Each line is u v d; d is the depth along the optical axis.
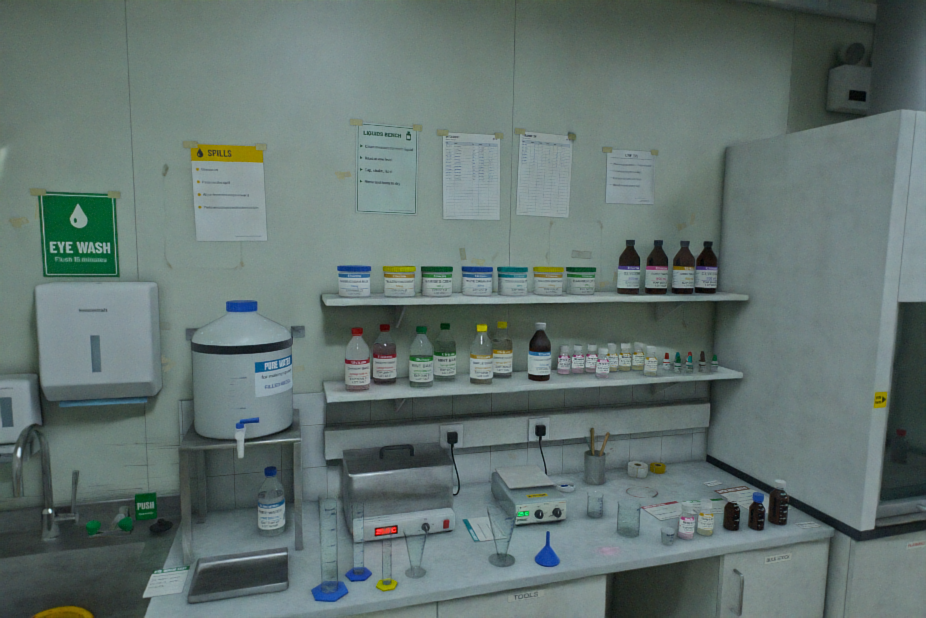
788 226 2.098
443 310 2.124
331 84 1.926
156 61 1.775
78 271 1.776
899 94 2.164
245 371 1.642
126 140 1.776
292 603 1.468
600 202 2.256
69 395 1.717
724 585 1.824
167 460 1.912
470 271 1.975
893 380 2.706
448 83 2.036
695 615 1.943
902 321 2.680
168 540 1.767
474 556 1.705
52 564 1.691
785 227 2.110
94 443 1.845
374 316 2.054
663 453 2.462
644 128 2.274
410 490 1.838
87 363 1.698
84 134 1.743
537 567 1.652
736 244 2.342
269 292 1.944
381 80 1.971
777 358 2.156
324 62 1.912
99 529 1.827
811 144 2.000
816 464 2.003
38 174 1.721
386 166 2.005
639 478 2.304
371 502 1.805
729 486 2.240
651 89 2.264
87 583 1.721
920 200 1.768
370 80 1.960
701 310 2.446
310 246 1.965
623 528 1.890
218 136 1.847
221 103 1.839
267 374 1.677
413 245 2.065
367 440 2.038
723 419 2.430
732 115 2.382
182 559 1.663
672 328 2.415
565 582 1.655
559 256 2.232
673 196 2.346
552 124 2.163
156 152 1.803
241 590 1.488
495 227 2.145
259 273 1.928
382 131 1.988
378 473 1.803
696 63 2.307
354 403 2.060
